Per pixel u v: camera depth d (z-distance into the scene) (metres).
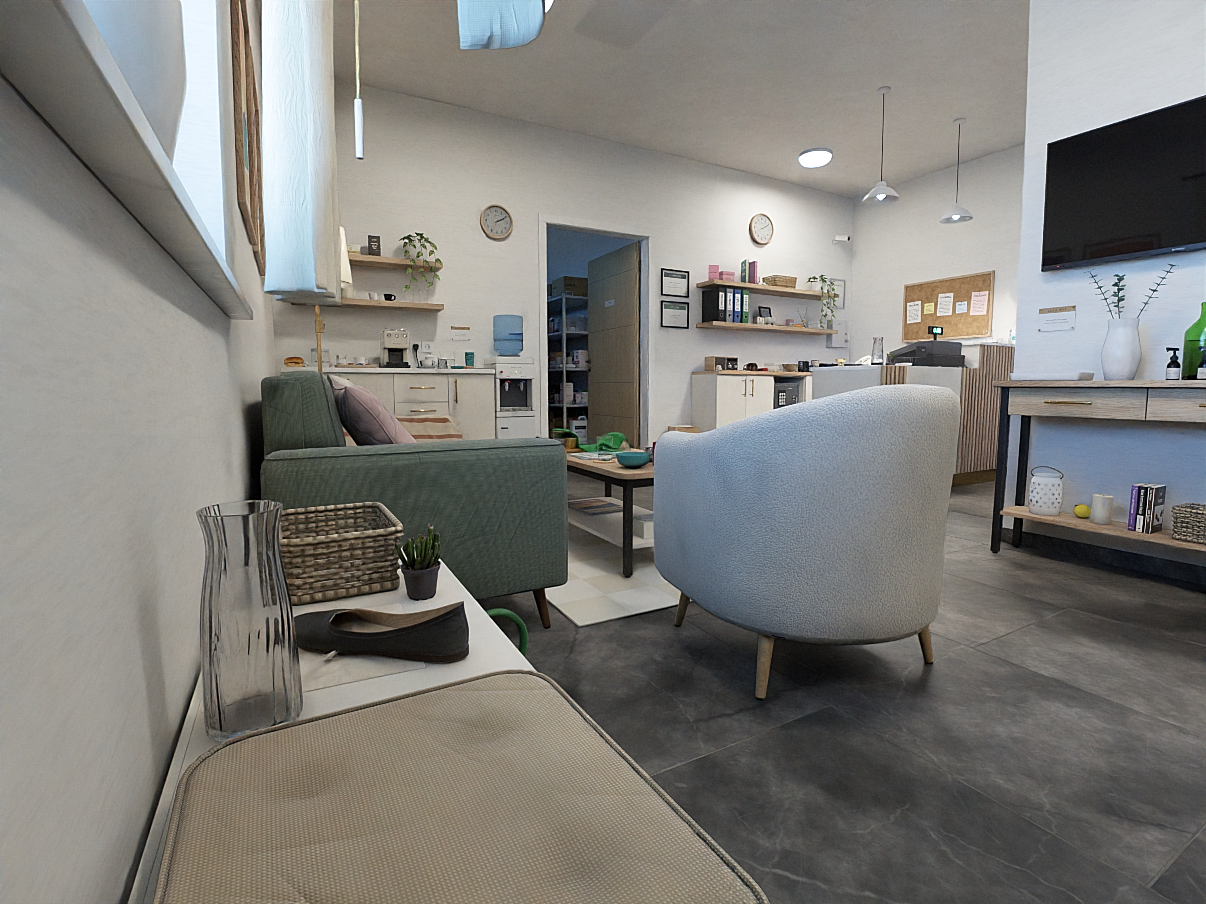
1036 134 2.540
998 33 3.326
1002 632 1.731
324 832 0.350
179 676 0.570
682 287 5.385
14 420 0.265
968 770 1.101
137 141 0.338
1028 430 2.595
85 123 0.312
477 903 0.301
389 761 0.422
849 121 4.521
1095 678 1.441
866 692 1.399
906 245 5.879
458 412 4.003
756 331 5.868
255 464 1.726
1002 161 5.016
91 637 0.345
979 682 1.436
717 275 5.343
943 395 1.269
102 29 0.387
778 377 6.078
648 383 5.296
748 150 5.111
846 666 1.533
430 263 4.103
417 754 0.431
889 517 1.259
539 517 1.679
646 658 1.588
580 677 1.484
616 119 4.519
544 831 0.353
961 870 0.866
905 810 0.998
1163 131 2.103
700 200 5.404
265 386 1.431
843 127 4.629
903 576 1.295
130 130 0.323
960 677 1.464
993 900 0.810
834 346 6.329
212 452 0.887
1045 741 1.186
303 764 0.421
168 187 0.420
